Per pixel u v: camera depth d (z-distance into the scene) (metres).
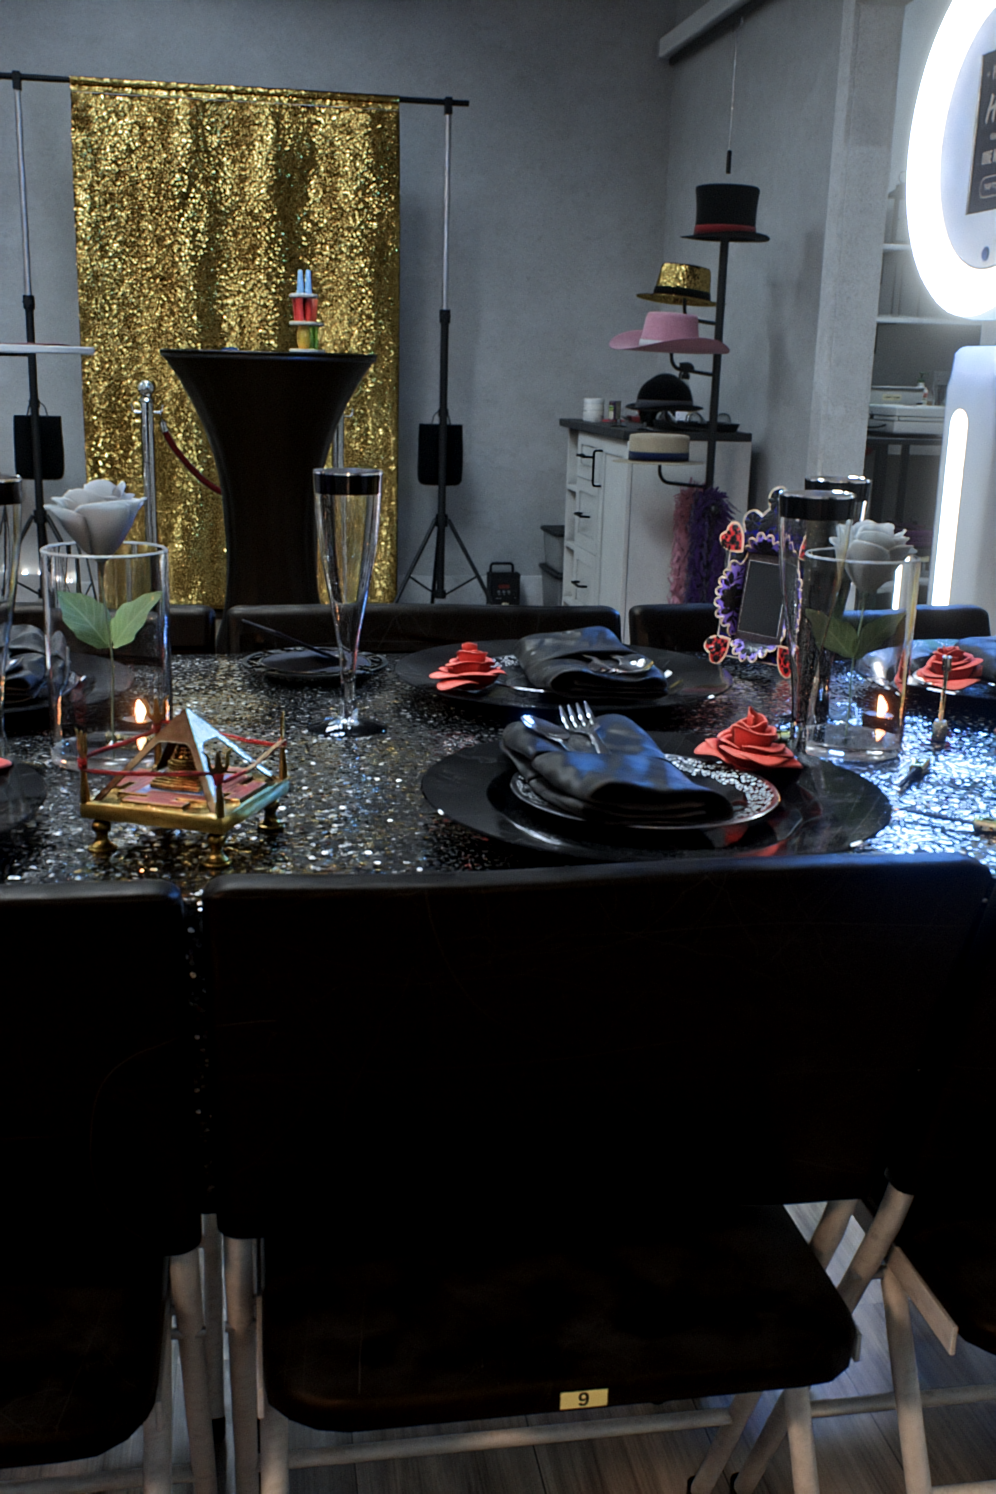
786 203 4.838
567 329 6.287
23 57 5.666
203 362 3.865
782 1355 0.927
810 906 0.819
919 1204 1.101
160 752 1.006
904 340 6.551
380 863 0.922
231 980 0.792
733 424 5.027
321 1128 0.873
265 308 5.657
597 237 6.208
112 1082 0.818
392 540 5.994
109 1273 0.990
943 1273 1.017
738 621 1.561
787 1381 0.927
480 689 1.350
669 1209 1.085
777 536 1.519
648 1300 0.978
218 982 0.793
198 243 5.568
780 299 4.907
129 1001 0.783
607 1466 1.439
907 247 6.214
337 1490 1.398
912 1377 1.075
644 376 6.395
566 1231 1.053
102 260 5.540
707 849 0.953
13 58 5.661
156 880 0.766
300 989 0.800
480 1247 1.031
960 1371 1.591
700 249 5.762
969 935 0.923
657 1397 0.913
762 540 1.519
